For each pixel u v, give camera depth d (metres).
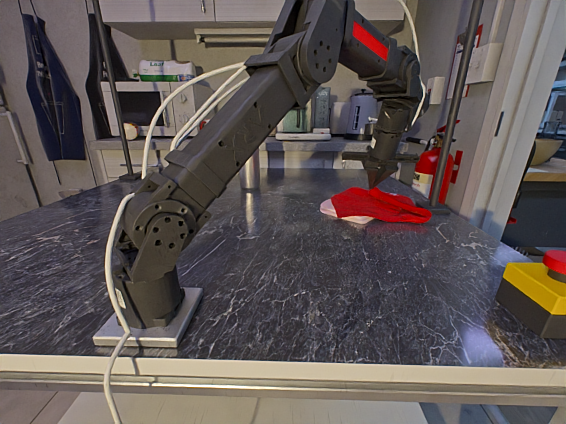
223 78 1.686
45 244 0.478
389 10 1.259
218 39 1.427
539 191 1.239
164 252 0.251
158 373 0.262
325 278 0.381
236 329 0.289
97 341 0.264
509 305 0.317
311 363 0.251
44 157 1.909
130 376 0.291
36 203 1.955
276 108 0.306
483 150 0.962
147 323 0.272
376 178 0.620
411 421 0.727
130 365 0.259
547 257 0.287
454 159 1.150
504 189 0.981
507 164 0.937
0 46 1.661
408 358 0.255
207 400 0.778
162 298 0.272
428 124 1.372
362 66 0.414
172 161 0.276
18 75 1.718
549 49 0.819
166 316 0.277
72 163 1.919
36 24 1.593
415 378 0.254
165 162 1.308
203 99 1.445
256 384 0.283
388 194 0.663
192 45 1.625
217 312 0.314
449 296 0.344
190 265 0.412
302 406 0.763
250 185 0.824
